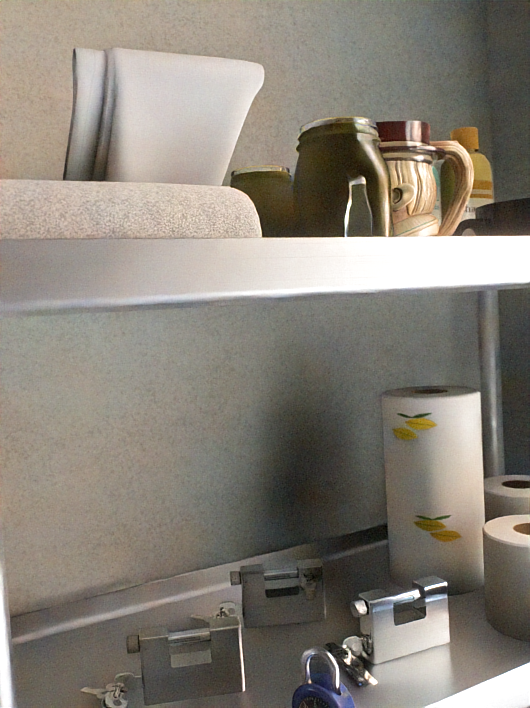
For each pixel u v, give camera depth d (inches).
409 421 31.66
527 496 33.42
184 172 20.95
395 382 41.17
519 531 29.32
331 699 21.20
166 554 34.61
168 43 33.87
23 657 28.43
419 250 20.65
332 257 19.19
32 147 31.00
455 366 43.40
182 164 20.74
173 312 34.41
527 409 43.68
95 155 20.07
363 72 39.42
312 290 18.95
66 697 25.21
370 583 33.78
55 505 31.95
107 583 33.22
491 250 22.05
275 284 18.36
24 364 31.11
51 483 31.83
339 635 28.67
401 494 32.34
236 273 17.80
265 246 18.18
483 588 32.40
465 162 28.57
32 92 30.93
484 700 22.50
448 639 27.40
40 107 31.11
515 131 42.65
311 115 37.86
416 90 41.28
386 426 32.97
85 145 19.52
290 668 26.29
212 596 33.39
